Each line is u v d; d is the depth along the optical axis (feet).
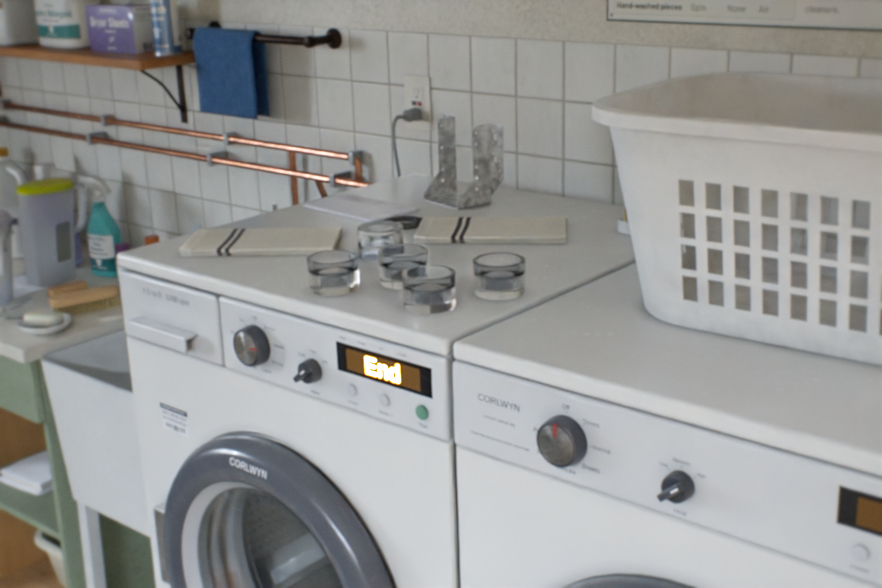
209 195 9.905
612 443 4.416
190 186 10.042
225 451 5.831
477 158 6.893
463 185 7.494
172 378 6.217
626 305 5.190
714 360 4.545
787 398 4.183
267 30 8.940
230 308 5.719
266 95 8.875
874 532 3.816
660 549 4.414
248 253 6.117
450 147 7.172
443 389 4.922
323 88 8.712
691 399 4.200
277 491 5.604
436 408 4.975
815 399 4.168
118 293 9.405
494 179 6.961
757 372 4.418
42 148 11.384
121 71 10.256
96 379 8.142
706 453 4.157
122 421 8.054
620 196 7.279
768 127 4.257
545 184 7.626
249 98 8.816
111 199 10.853
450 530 5.130
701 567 4.313
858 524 3.844
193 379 6.095
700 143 4.506
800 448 3.920
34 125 11.372
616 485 4.455
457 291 5.451
